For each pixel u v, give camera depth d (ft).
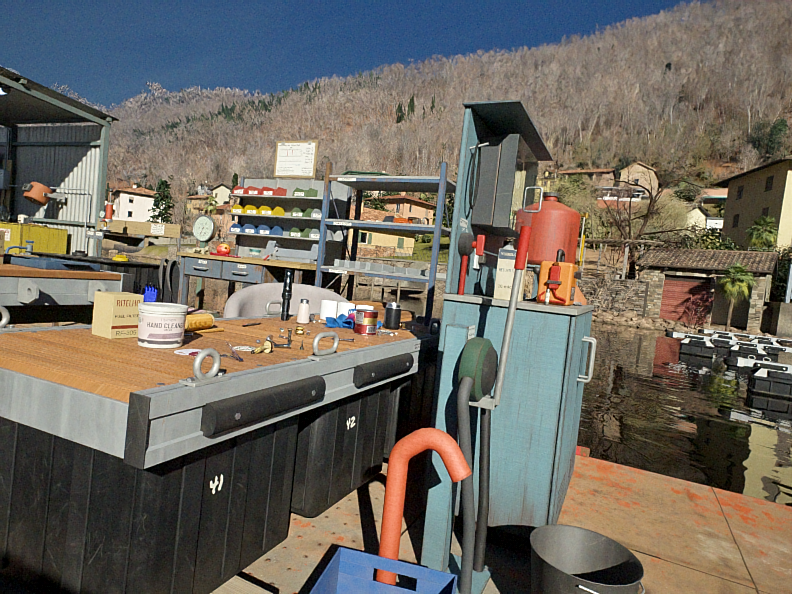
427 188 12.942
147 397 2.960
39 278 5.957
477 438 5.528
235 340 5.263
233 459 3.979
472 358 4.531
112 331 4.660
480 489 4.998
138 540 3.371
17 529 3.906
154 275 16.982
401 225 11.957
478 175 5.776
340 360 4.897
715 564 5.718
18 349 3.885
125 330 4.766
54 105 17.851
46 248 19.559
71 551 3.611
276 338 5.679
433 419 5.747
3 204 21.908
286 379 4.138
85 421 3.208
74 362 3.643
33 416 3.429
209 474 3.776
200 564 3.810
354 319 7.364
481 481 5.002
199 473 3.657
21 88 16.833
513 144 5.812
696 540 6.229
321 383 4.455
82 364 3.607
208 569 3.894
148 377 3.422
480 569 4.955
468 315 5.573
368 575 4.118
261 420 3.909
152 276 16.916
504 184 5.854
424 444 4.017
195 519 3.678
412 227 11.824
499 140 5.894
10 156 21.883
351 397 5.642
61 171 20.731
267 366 4.130
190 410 3.279
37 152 21.419
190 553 3.676
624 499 7.200
